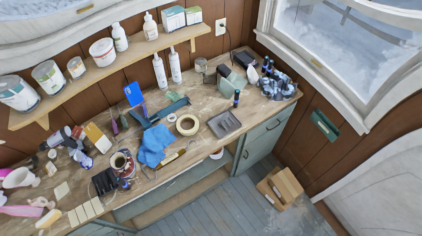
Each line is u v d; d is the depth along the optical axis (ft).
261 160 6.294
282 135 5.465
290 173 5.202
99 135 2.975
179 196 5.297
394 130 2.376
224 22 3.907
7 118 2.451
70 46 2.393
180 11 2.755
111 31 2.701
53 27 2.118
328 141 3.961
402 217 3.114
